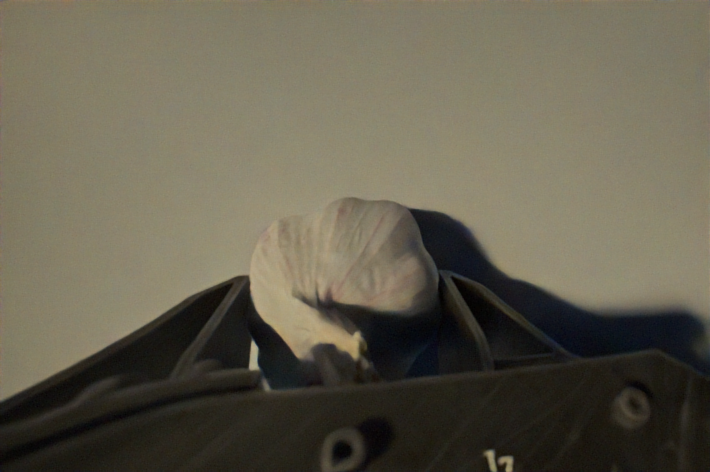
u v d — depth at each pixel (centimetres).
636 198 15.6
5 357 11.4
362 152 12.6
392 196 13.1
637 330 16.9
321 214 9.8
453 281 11.7
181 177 11.3
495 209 14.1
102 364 7.8
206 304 9.3
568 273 15.4
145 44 10.6
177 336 8.8
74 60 10.5
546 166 14.3
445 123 13.1
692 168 16.1
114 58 10.6
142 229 11.3
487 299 10.9
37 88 10.5
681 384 5.6
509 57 13.2
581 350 16.3
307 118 12.0
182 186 11.4
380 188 12.9
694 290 17.4
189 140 11.2
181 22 10.7
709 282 17.5
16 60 10.4
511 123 13.7
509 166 14.0
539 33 13.4
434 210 13.5
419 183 13.2
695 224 16.7
